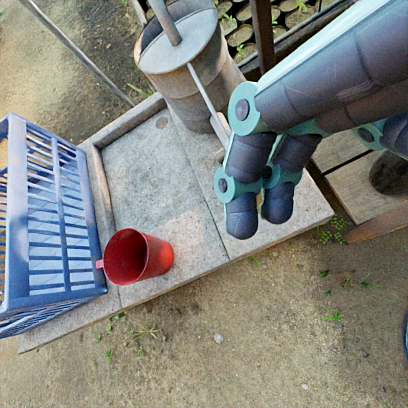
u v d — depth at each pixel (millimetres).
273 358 772
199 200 579
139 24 1642
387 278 719
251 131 55
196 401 821
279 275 837
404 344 642
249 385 774
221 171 70
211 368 832
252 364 790
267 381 759
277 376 752
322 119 57
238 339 827
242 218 69
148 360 927
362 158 656
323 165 693
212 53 398
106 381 971
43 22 507
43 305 415
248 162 62
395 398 637
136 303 540
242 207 69
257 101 51
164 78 410
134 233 472
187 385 846
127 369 952
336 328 731
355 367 687
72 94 1718
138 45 453
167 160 656
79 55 589
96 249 586
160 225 555
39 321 561
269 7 537
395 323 680
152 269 431
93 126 1515
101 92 1584
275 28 924
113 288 554
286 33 818
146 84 1424
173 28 358
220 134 406
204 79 424
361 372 679
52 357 1109
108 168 740
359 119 52
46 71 1990
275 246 871
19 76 2165
